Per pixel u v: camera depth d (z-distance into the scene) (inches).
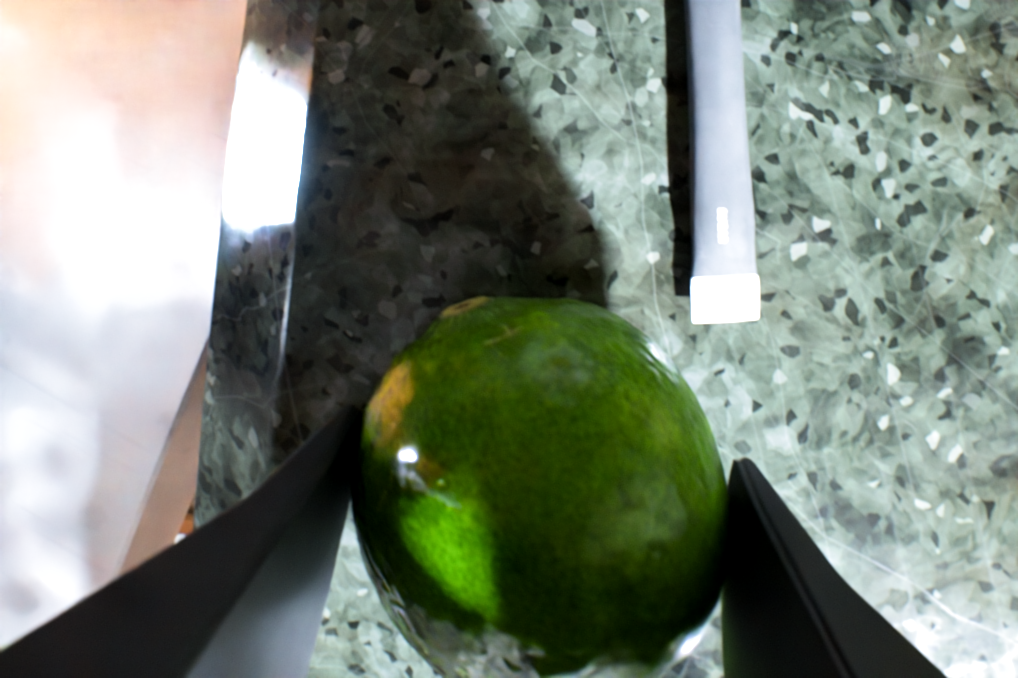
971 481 5.31
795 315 5.45
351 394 5.77
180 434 9.15
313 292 5.80
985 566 5.28
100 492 8.98
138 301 8.95
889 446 5.37
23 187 9.13
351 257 5.78
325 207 5.80
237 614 2.91
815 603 3.20
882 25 5.42
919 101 5.39
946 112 5.37
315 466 3.87
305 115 5.84
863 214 5.42
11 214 9.14
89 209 9.03
